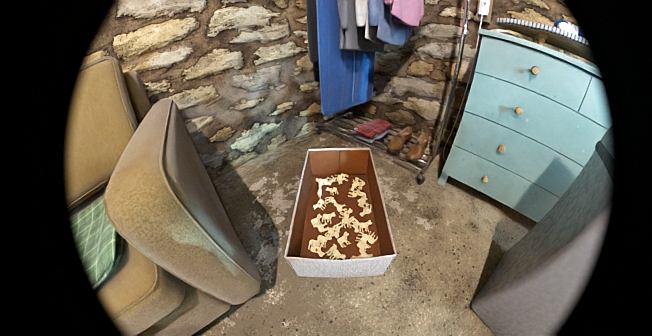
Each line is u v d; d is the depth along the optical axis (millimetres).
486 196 860
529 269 258
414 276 563
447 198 873
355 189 946
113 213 114
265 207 844
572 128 337
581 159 332
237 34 752
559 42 315
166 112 385
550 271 192
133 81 379
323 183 986
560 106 352
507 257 479
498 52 457
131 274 164
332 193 924
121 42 331
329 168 1014
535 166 509
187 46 593
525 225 655
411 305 476
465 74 936
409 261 615
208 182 600
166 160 201
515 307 264
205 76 730
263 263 609
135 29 363
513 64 435
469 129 693
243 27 758
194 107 765
